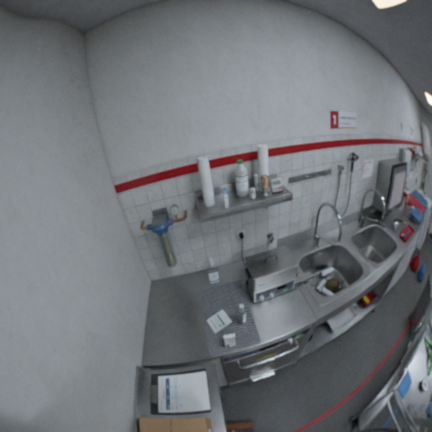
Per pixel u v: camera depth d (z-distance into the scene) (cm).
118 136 92.5
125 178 102.5
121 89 82.0
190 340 93.0
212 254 134.1
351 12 35.3
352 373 92.2
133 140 95.0
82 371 38.7
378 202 131.3
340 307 86.3
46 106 43.2
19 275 27.5
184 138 98.8
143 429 40.7
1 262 20.8
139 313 101.5
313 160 113.1
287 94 93.7
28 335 22.7
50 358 27.4
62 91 52.6
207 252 132.7
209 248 131.4
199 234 125.3
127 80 80.5
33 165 38.8
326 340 124.1
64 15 28.4
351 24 55.8
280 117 99.5
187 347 89.5
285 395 106.9
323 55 82.2
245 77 88.0
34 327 26.8
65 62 50.3
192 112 93.4
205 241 128.4
